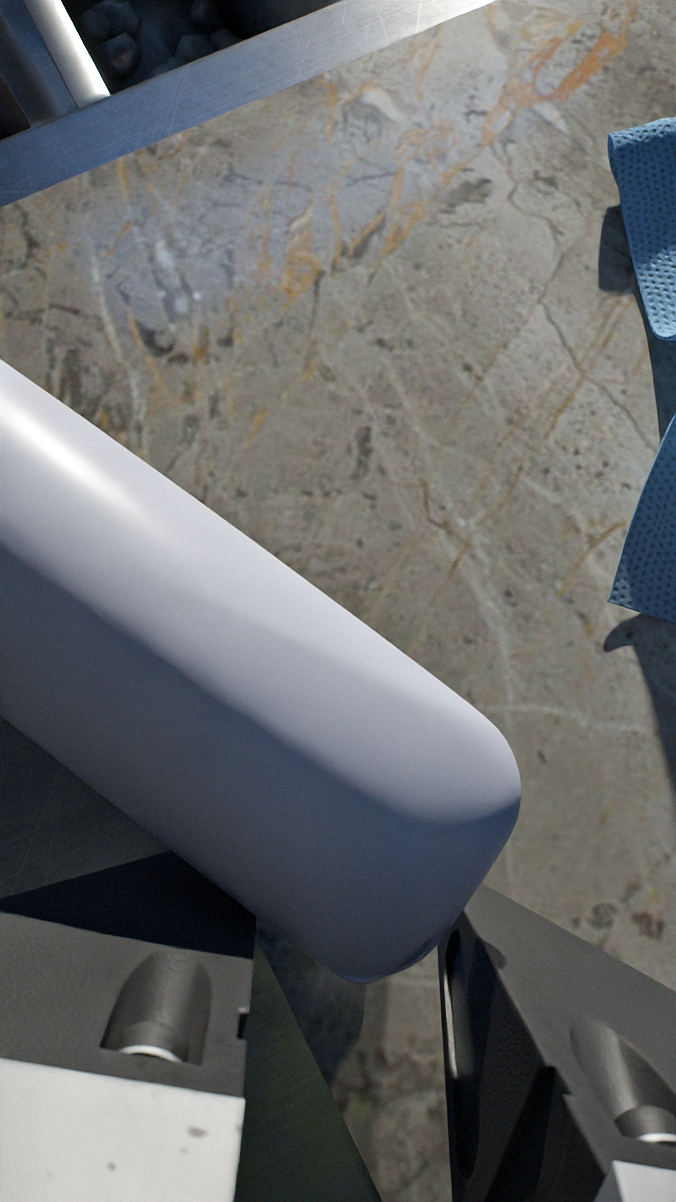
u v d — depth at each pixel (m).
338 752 0.090
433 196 0.244
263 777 0.089
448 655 0.209
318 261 0.239
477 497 0.220
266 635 0.092
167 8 0.407
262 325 0.233
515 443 0.224
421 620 0.211
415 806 0.092
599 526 0.218
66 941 0.083
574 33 0.260
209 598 0.092
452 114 0.252
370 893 0.091
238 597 0.093
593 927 0.192
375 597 0.213
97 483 0.095
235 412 0.226
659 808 0.199
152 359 0.230
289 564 0.215
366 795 0.090
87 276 0.237
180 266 0.238
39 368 0.230
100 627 0.089
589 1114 0.071
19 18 0.456
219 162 0.248
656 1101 0.079
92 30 0.397
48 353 0.231
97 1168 0.055
